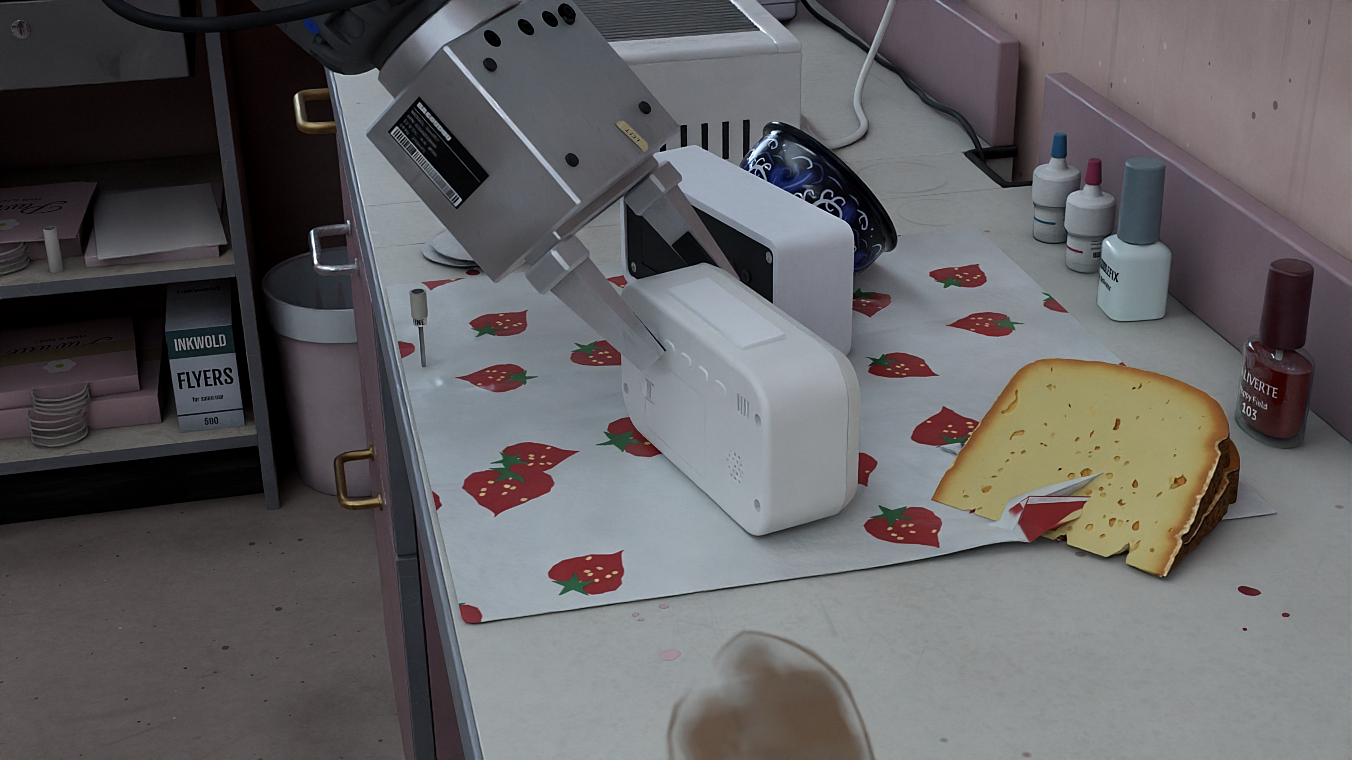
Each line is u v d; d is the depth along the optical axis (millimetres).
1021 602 702
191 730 2058
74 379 2455
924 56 1287
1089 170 975
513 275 998
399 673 1715
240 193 2318
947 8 1234
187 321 2415
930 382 872
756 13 1154
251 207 2788
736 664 667
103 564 2381
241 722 2070
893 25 1343
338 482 1692
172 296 2492
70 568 2373
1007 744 623
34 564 2383
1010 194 1106
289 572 2356
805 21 1471
